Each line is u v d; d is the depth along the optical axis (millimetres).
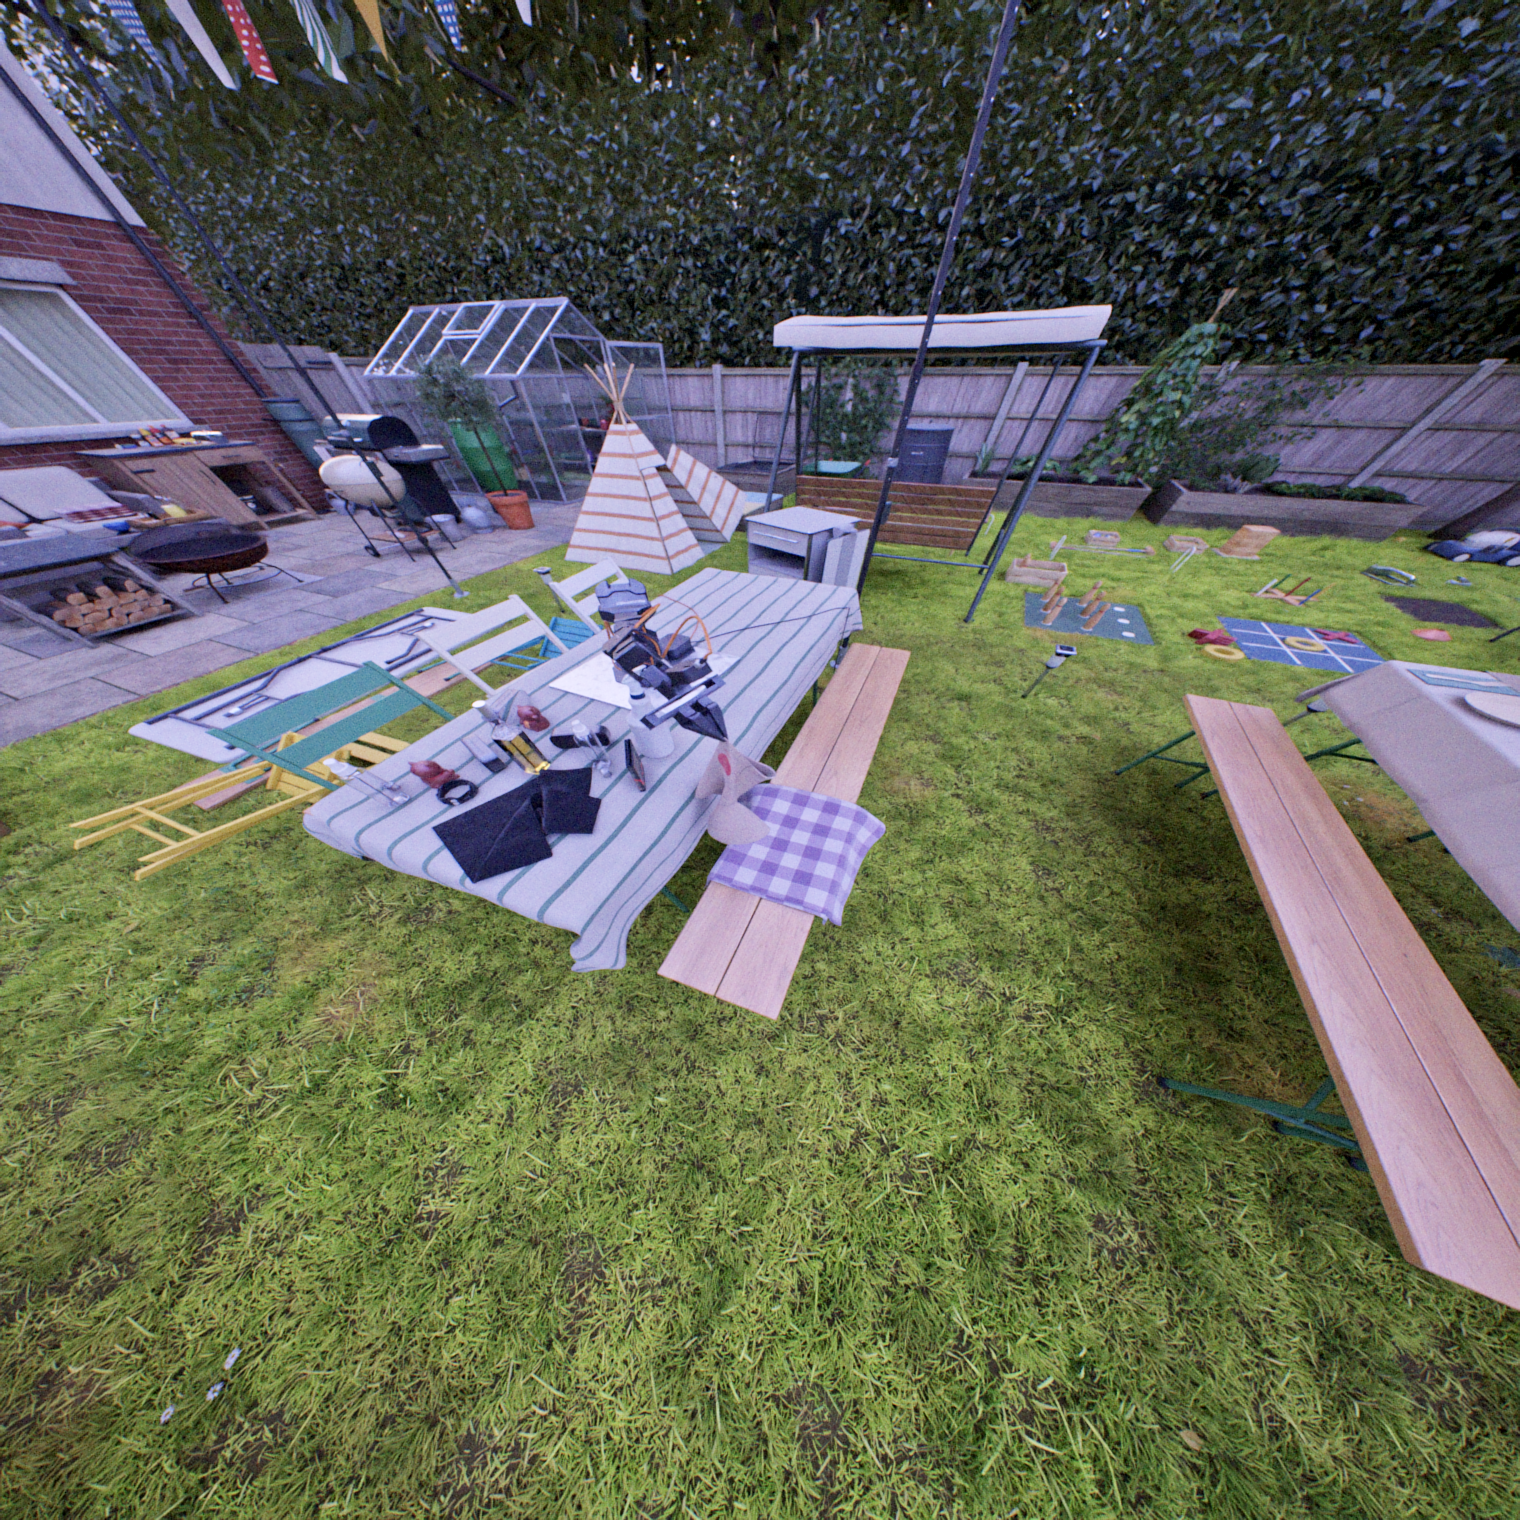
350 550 4160
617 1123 977
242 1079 1025
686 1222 863
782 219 4716
